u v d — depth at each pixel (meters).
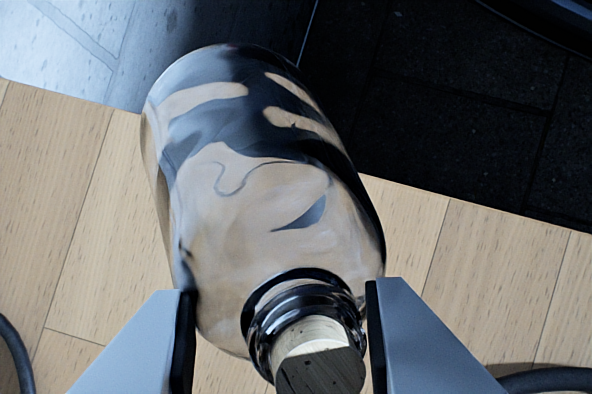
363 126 1.451
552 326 0.551
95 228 0.592
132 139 0.595
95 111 0.600
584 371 0.539
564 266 0.554
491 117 1.428
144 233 0.587
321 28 1.476
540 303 0.553
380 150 1.444
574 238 0.555
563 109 1.416
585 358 0.547
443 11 1.455
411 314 0.280
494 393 0.247
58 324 0.588
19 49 0.933
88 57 1.028
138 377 0.261
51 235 0.595
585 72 1.418
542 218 1.403
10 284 0.595
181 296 0.297
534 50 1.431
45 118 0.603
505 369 0.552
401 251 0.567
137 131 0.595
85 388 0.258
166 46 1.151
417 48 1.454
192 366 0.291
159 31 1.131
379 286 0.294
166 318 0.285
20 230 0.598
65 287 0.590
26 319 0.591
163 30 1.138
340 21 1.473
